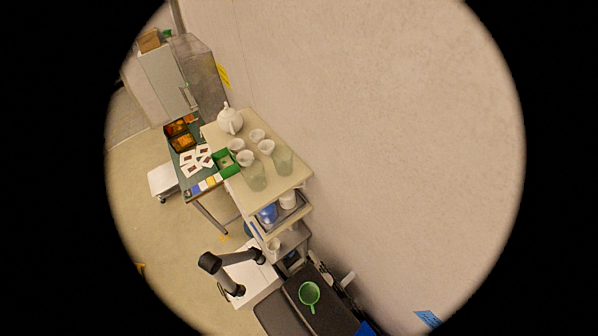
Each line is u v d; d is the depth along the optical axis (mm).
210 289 1521
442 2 157
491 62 149
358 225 554
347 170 458
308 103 456
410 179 310
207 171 1442
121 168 2394
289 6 340
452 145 225
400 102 259
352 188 479
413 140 270
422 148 264
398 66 235
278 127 709
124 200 2051
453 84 192
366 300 897
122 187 2178
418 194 310
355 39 266
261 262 1193
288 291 677
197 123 1842
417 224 344
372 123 321
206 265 660
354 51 278
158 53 2129
